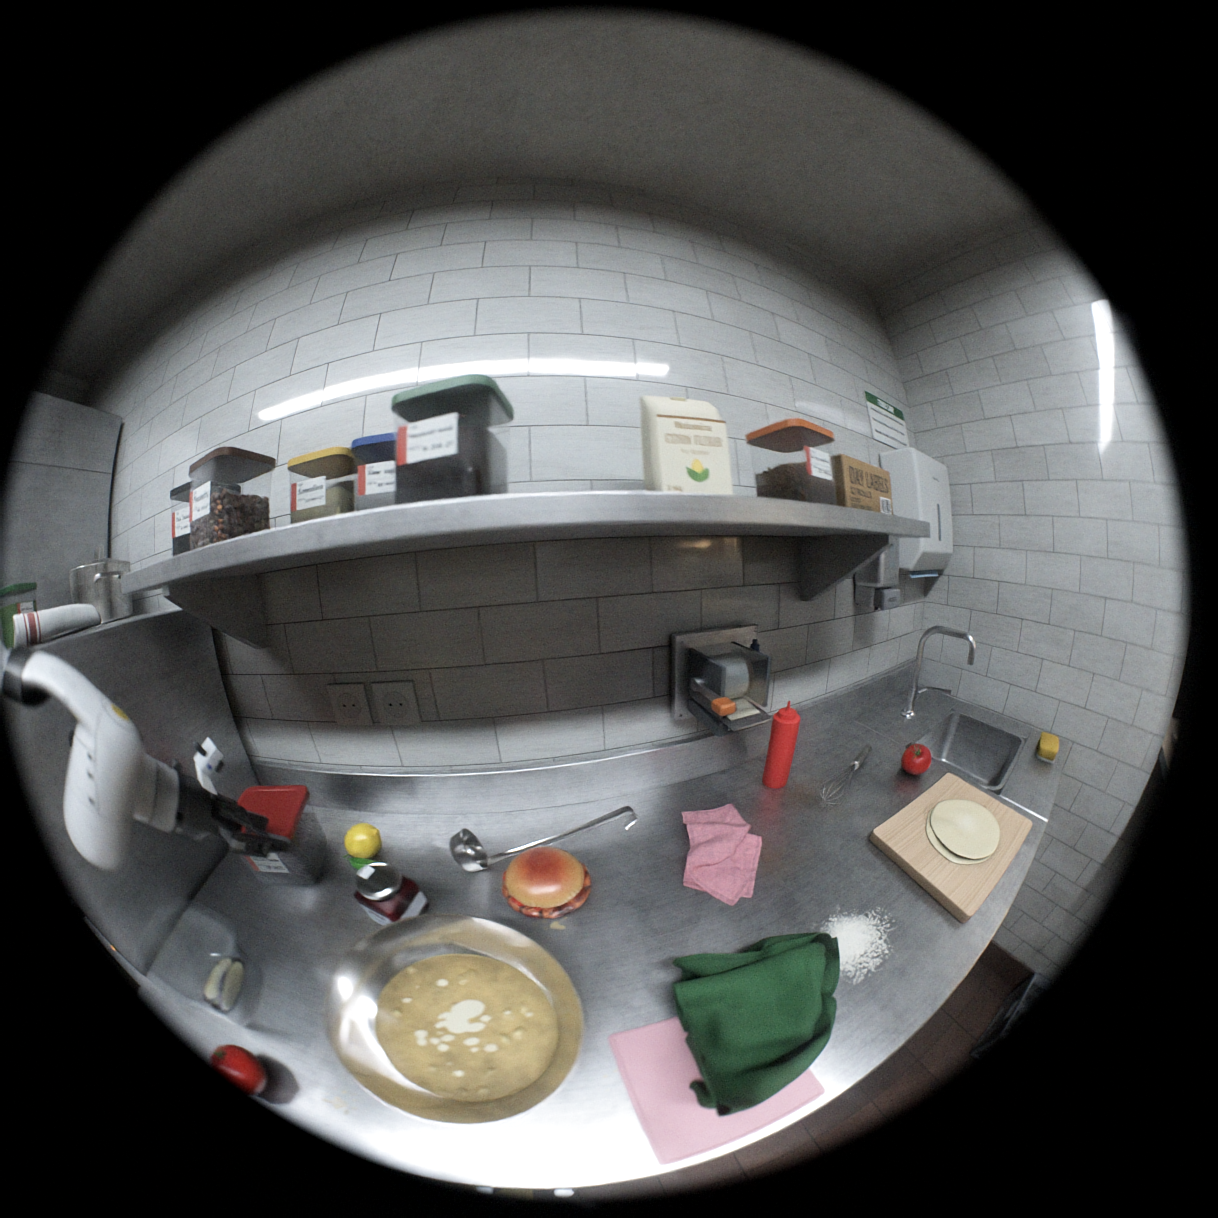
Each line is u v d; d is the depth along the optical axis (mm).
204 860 202
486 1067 88
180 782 134
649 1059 116
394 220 358
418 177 304
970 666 620
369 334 424
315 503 353
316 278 351
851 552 506
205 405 336
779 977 157
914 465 577
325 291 369
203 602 287
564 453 537
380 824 486
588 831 516
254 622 415
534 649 571
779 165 255
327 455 342
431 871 398
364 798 509
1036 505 339
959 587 666
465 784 547
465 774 545
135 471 275
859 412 661
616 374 533
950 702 652
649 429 406
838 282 605
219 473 253
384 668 521
